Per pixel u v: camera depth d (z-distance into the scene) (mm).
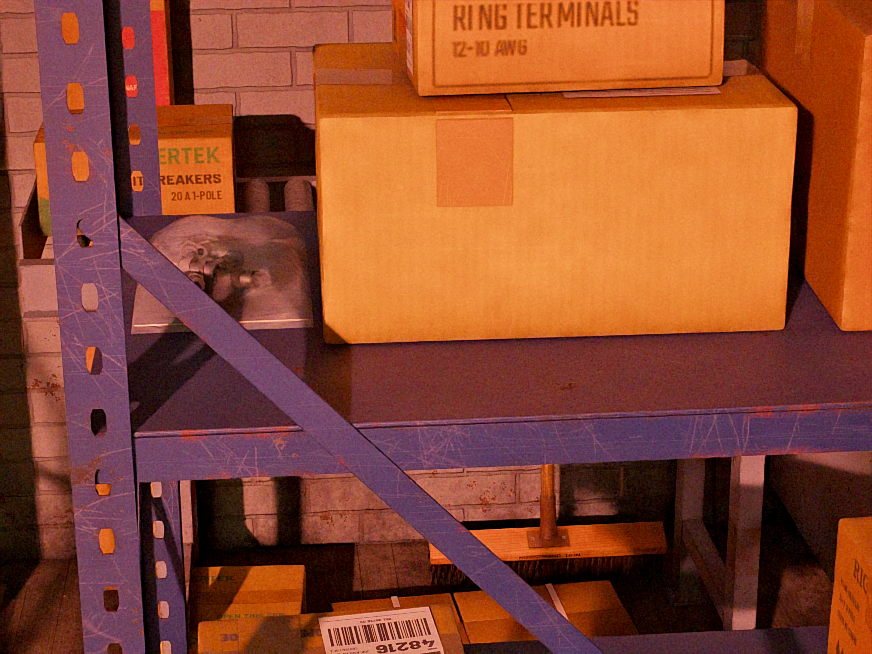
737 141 1225
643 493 3948
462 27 1231
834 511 3484
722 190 1236
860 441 1167
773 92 1255
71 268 1079
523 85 1250
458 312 1250
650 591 3731
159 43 3397
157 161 1520
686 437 1156
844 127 1255
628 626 3474
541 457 1151
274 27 3548
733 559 3217
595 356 1233
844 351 1239
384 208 1223
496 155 1215
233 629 1514
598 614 3517
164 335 1273
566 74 1251
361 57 1367
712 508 3790
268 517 3887
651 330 1265
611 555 3733
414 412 1147
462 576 3793
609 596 3582
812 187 1340
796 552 3880
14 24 3502
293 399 1122
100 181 1063
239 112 3597
